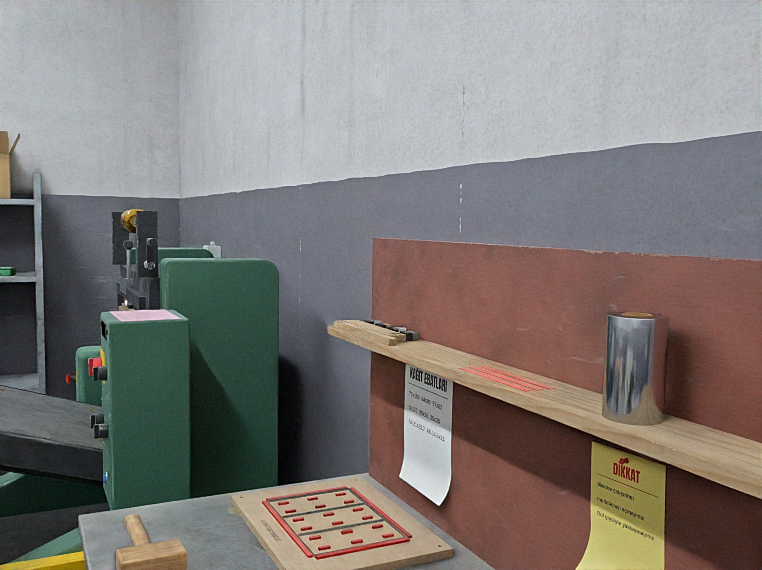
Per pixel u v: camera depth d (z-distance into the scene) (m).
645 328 0.942
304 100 2.391
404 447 1.726
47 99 3.962
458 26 1.546
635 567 1.073
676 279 0.995
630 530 1.081
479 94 1.482
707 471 0.813
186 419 1.920
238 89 3.106
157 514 1.633
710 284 0.946
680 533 0.999
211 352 2.176
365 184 1.982
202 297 2.150
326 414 2.280
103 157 4.112
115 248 2.782
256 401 2.252
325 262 2.258
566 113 1.247
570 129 1.239
